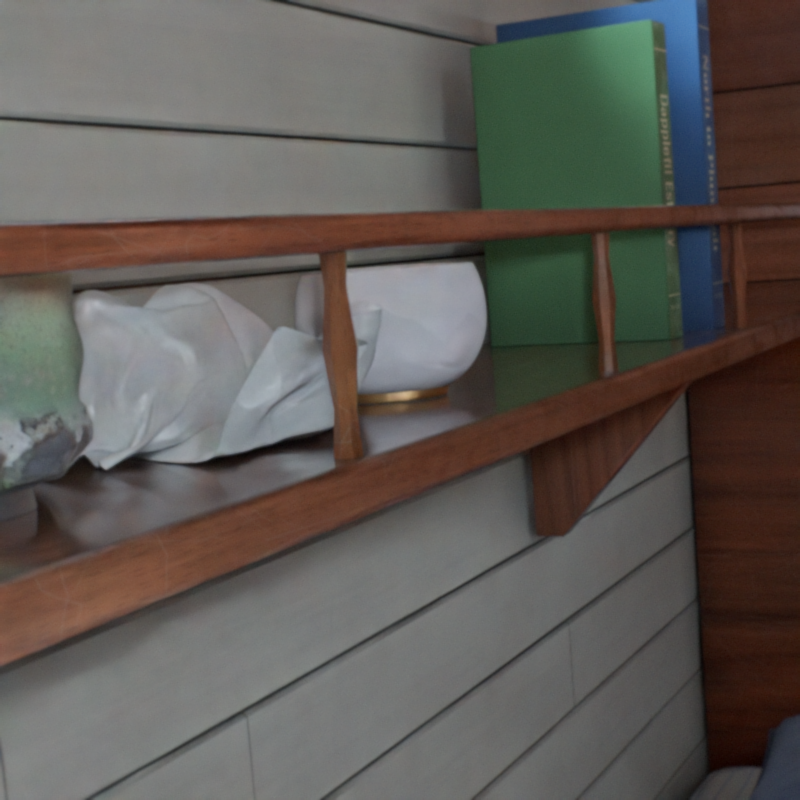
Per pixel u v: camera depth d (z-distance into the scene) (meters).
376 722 0.794
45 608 0.309
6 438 0.359
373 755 0.790
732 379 1.303
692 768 1.328
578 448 0.962
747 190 1.295
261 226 0.391
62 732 0.566
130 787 0.603
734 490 1.316
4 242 0.303
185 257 0.362
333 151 0.765
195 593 0.646
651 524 1.235
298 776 0.721
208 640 0.654
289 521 0.397
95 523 0.362
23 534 0.355
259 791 0.689
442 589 0.870
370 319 0.506
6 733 0.538
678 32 0.861
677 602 1.297
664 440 1.271
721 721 1.351
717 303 0.881
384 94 0.817
